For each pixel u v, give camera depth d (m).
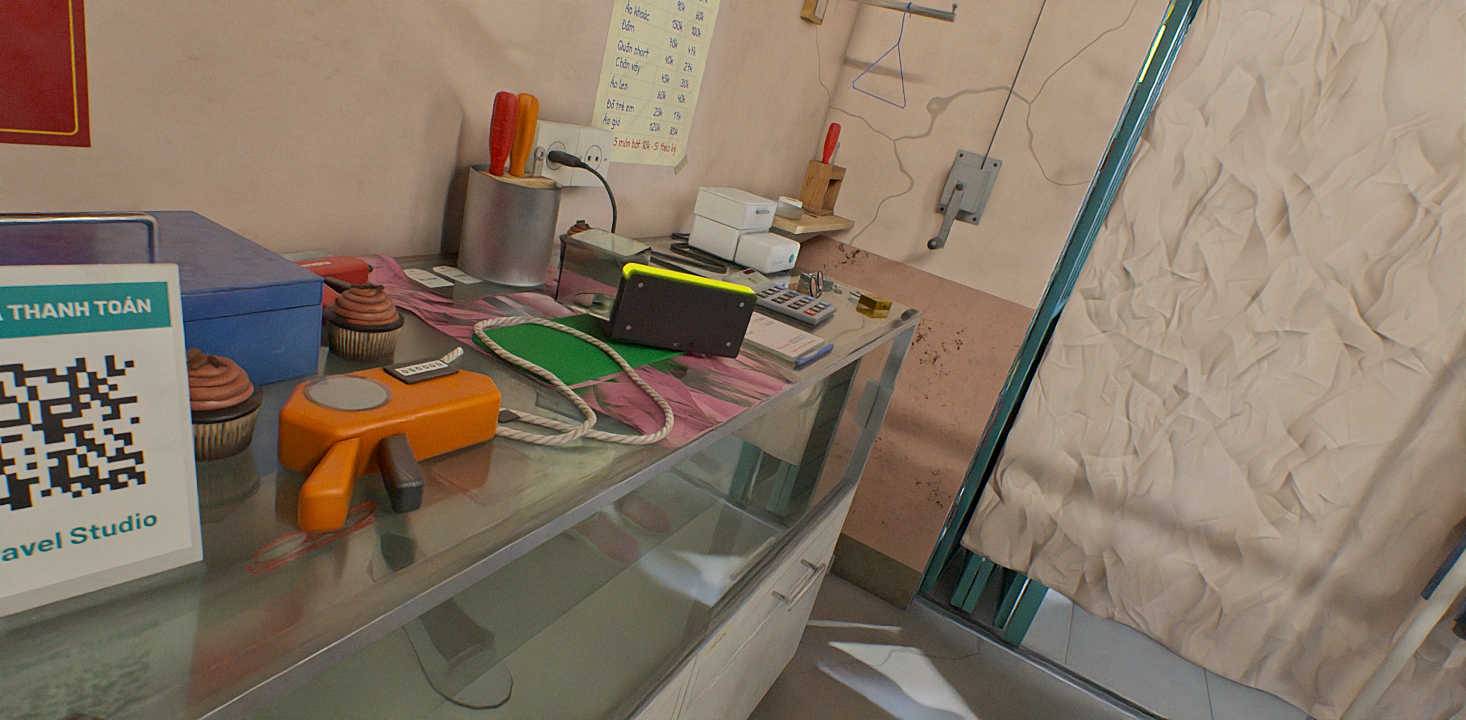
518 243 0.935
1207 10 1.511
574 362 0.771
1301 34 1.465
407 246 0.956
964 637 2.133
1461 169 1.387
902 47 1.855
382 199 0.896
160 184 0.686
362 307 0.644
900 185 1.927
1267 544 1.646
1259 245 1.546
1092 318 1.722
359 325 0.641
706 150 1.507
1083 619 2.388
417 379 0.555
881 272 1.998
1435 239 1.417
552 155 1.057
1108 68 1.663
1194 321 1.641
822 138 1.996
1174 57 1.958
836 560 2.245
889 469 2.104
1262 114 1.518
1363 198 1.469
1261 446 1.640
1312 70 1.465
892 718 1.764
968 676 1.978
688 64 1.335
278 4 0.712
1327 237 1.499
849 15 1.848
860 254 2.014
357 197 0.866
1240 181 1.558
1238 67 1.506
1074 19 1.673
